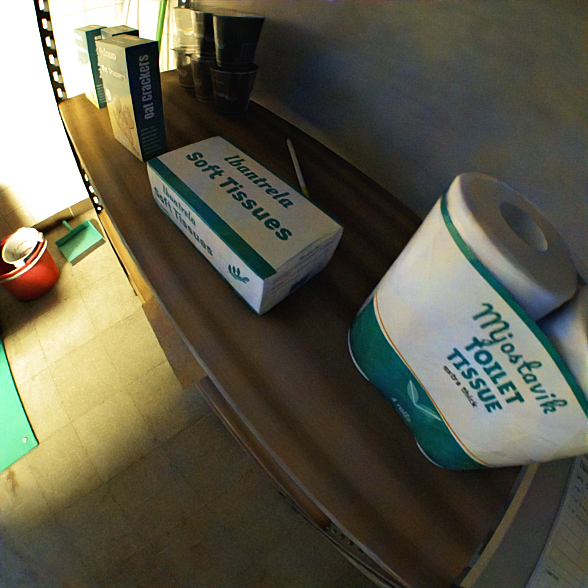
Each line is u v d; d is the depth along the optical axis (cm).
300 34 42.8
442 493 22.8
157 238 33.3
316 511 53.2
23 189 111.5
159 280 30.3
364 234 40.0
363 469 23.5
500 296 12.8
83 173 73.8
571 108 20.6
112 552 71.0
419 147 40.7
